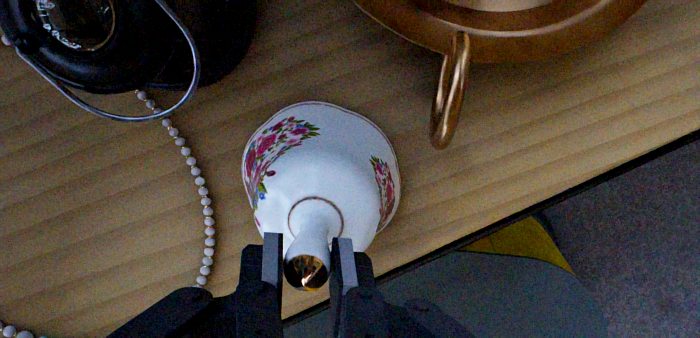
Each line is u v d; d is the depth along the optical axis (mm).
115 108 328
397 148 360
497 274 798
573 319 844
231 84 332
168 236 359
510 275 802
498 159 373
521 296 817
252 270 242
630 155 385
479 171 374
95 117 328
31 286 358
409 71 344
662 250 1161
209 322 215
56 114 324
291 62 333
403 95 349
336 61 336
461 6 317
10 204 338
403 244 384
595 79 363
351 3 326
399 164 364
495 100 358
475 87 354
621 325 1213
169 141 339
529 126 368
